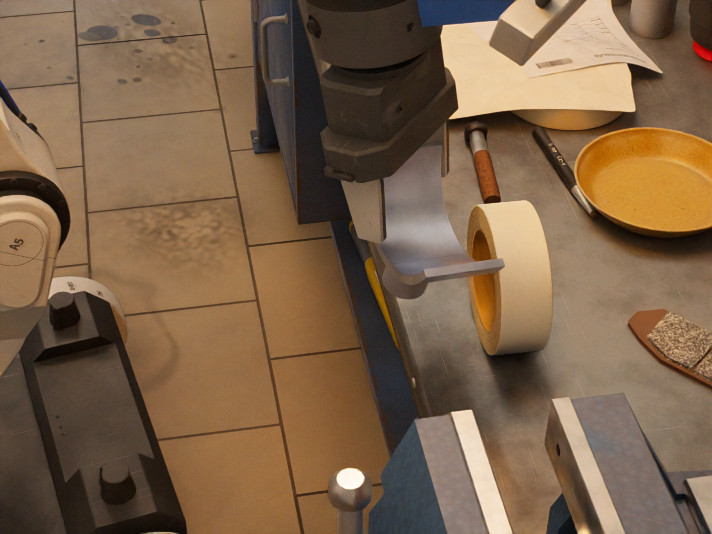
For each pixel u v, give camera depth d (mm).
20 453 1937
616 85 1312
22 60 3002
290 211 2616
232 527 2055
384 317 2052
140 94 2907
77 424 1949
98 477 1849
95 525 1790
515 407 1033
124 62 2999
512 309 1003
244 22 3125
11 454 1936
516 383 1052
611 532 727
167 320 2390
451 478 758
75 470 1886
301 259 2512
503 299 1000
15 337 1771
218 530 2051
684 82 1361
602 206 1207
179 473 2133
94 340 2055
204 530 2051
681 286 1136
